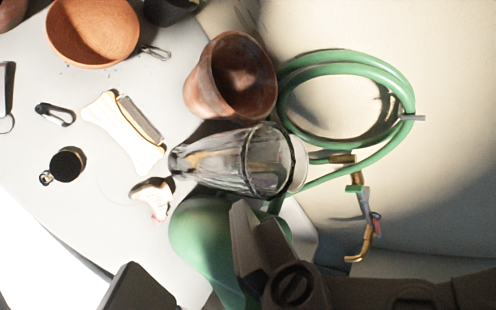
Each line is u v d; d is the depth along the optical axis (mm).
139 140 247
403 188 428
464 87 227
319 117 407
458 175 326
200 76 232
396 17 218
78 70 188
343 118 380
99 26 198
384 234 612
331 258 1052
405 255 616
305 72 273
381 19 230
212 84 224
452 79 230
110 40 212
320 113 399
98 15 189
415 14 203
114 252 210
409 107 230
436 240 502
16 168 128
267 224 63
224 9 322
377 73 222
